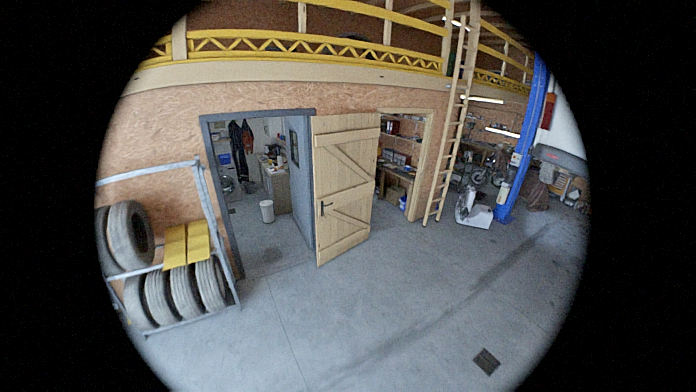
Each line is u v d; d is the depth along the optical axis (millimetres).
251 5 3836
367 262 3336
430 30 2562
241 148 4925
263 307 2582
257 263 3245
